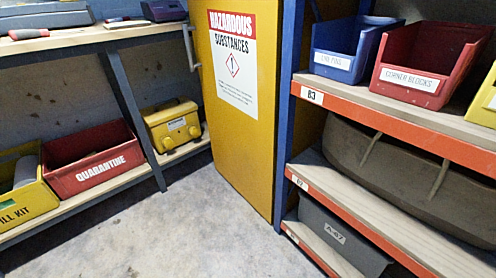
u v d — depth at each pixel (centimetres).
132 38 90.4
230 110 99.7
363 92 51.3
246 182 116.3
